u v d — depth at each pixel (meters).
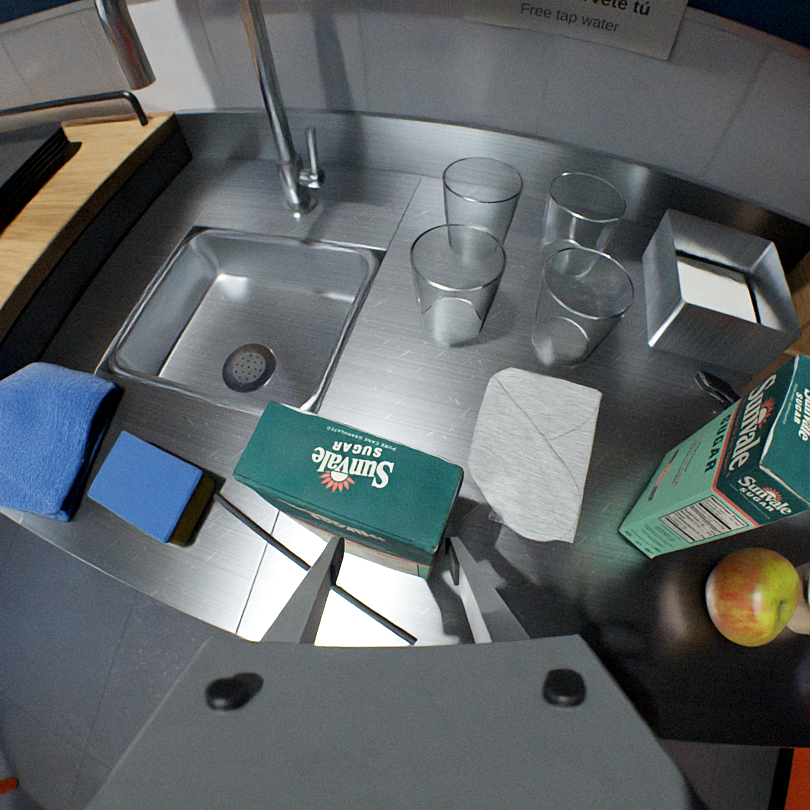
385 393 0.387
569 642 0.067
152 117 0.493
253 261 0.515
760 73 0.289
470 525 0.337
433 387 0.389
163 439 0.370
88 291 0.454
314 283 0.528
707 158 0.389
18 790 0.843
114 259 0.475
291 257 0.492
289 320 0.520
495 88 0.401
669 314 0.363
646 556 0.322
